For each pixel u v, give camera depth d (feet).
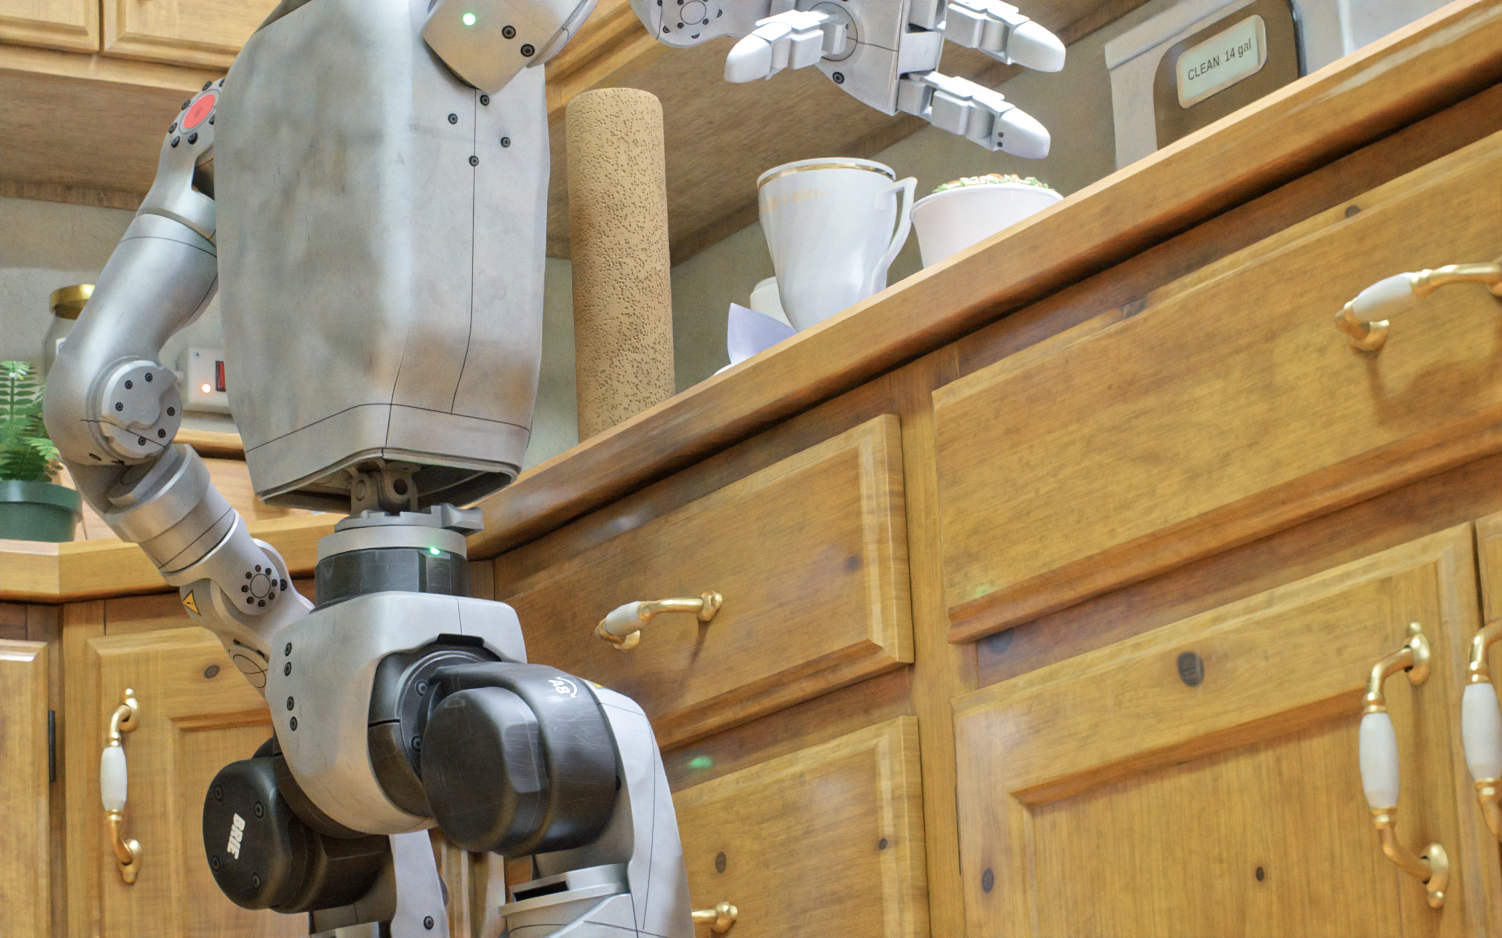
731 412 7.950
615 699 7.429
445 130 7.674
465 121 7.706
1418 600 6.134
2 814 8.987
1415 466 6.200
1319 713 6.342
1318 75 6.444
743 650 7.871
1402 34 6.264
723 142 11.588
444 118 7.677
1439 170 6.198
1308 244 6.434
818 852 7.575
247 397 7.887
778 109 11.332
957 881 7.286
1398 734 6.150
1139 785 6.765
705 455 8.254
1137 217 6.817
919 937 7.330
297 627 7.709
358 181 7.637
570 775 7.280
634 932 7.293
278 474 7.789
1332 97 6.382
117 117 11.123
